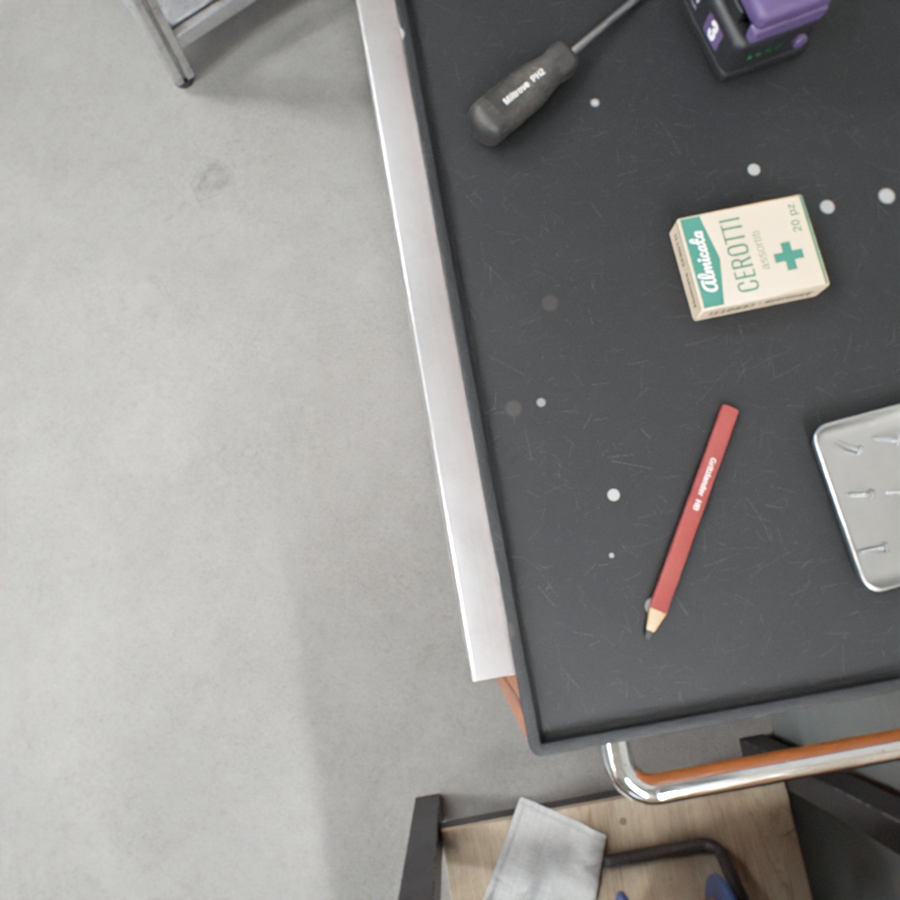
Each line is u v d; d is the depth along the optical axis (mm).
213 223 1650
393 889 1436
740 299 602
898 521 595
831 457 603
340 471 1563
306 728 1482
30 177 1667
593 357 620
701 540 596
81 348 1605
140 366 1599
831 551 595
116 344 1606
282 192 1661
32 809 1459
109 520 1547
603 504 600
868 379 617
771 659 582
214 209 1655
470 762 1472
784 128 652
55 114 1691
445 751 1476
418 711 1488
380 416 1582
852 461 603
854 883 1251
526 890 1244
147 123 1687
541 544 595
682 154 648
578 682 579
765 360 619
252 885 1437
